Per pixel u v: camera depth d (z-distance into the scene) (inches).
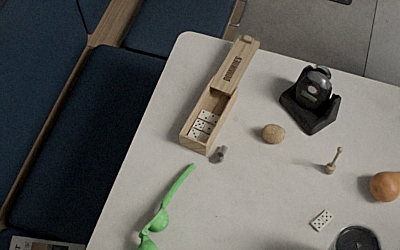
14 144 54.92
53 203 56.89
